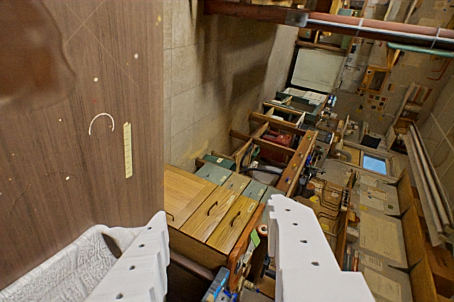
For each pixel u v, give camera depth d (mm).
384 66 4353
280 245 79
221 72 2232
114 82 304
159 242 86
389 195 3220
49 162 263
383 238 2586
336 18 1395
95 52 269
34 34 213
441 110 3897
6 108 213
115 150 343
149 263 76
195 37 1710
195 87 1926
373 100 4647
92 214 344
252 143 2786
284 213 98
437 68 4055
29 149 241
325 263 71
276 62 3714
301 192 2622
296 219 94
